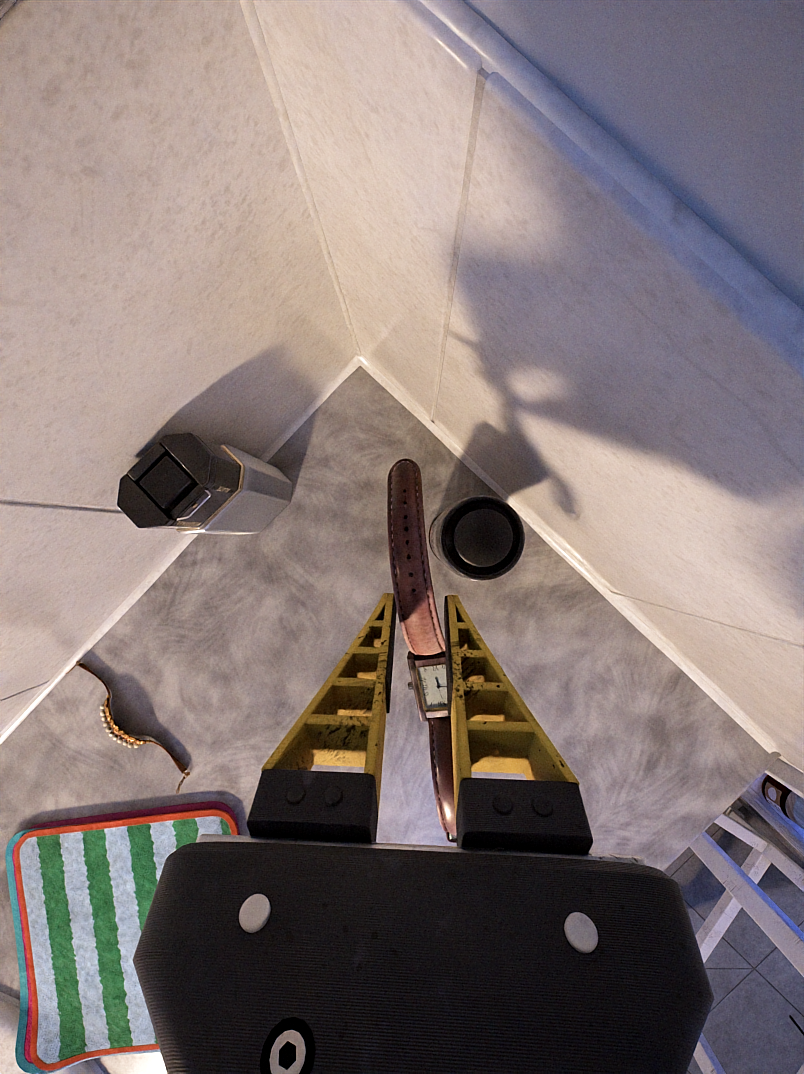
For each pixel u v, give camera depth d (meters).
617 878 0.089
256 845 0.096
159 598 0.406
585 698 0.391
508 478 0.345
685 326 0.107
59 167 0.130
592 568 0.368
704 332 0.105
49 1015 0.399
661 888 0.089
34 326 0.158
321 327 0.311
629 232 0.099
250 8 0.134
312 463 0.401
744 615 0.213
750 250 0.092
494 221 0.129
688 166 0.089
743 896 0.568
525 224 0.121
